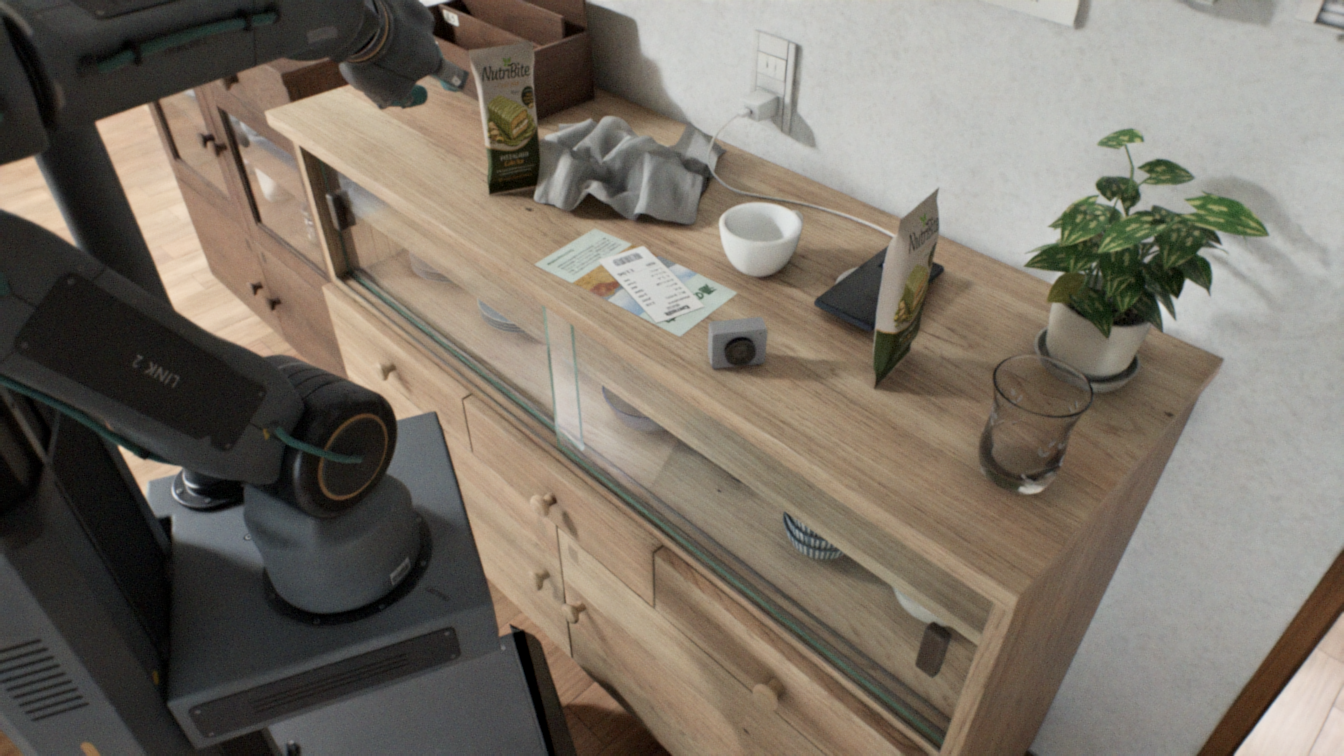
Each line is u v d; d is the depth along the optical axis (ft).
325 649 2.791
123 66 1.790
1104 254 2.651
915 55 3.497
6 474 2.103
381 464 2.752
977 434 2.836
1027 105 3.272
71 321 1.850
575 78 4.573
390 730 4.263
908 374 3.055
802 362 3.101
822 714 3.409
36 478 2.208
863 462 2.742
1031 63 3.192
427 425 3.548
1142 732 4.252
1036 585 2.470
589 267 3.528
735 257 3.410
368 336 5.082
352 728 4.270
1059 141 3.248
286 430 2.452
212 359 2.173
